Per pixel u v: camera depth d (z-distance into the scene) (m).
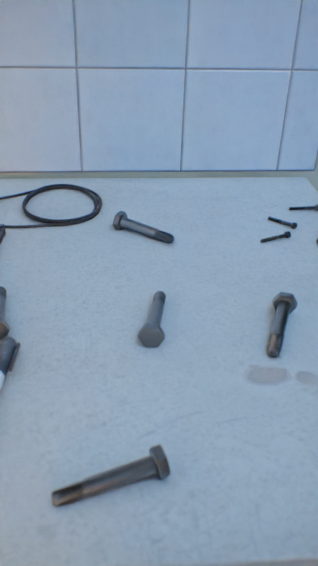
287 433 0.421
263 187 0.815
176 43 0.758
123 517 0.358
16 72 0.762
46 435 0.414
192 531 0.351
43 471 0.387
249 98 0.805
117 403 0.443
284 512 0.364
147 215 0.728
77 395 0.449
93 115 0.801
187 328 0.527
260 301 0.568
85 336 0.513
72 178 0.826
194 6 0.734
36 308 0.548
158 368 0.479
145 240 0.670
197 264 0.626
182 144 0.836
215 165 0.856
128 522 0.355
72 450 0.403
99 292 0.574
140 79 0.779
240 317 0.544
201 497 0.372
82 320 0.533
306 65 0.786
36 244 0.656
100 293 0.573
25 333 0.515
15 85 0.771
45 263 0.620
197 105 0.804
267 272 0.616
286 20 0.752
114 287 0.583
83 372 0.472
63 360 0.484
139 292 0.576
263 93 0.802
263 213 0.741
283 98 0.808
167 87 0.788
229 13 0.742
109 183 0.813
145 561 0.334
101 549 0.340
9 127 0.801
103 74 0.772
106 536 0.347
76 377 0.467
